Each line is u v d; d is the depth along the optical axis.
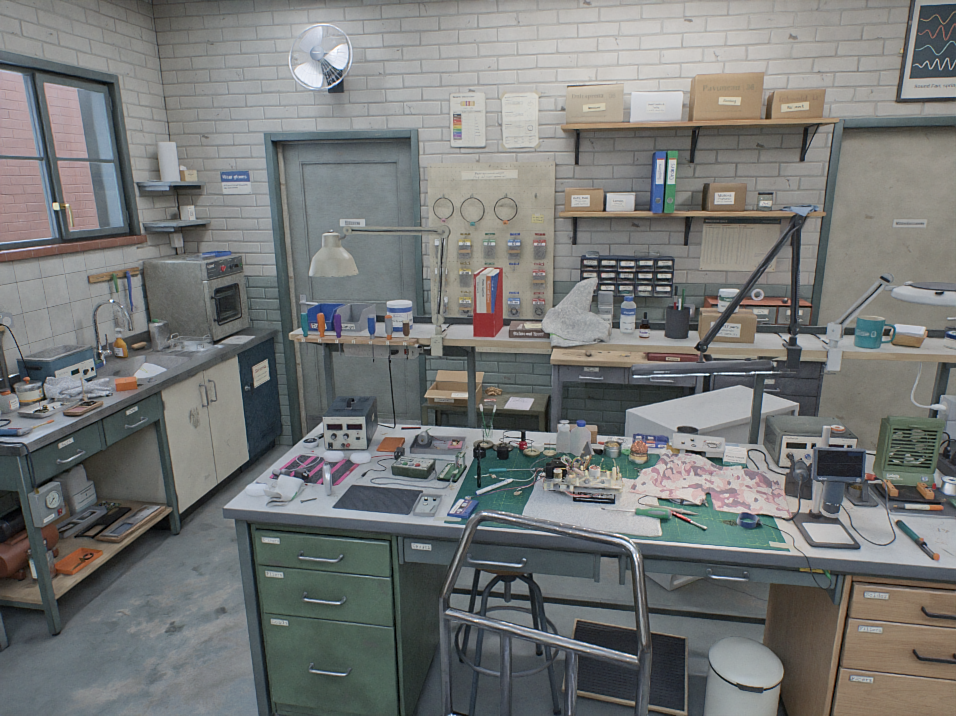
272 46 3.967
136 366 3.766
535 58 3.725
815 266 3.755
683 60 3.595
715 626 2.747
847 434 2.174
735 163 3.690
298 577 2.049
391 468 2.191
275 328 4.465
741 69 3.557
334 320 2.307
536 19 3.671
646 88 3.665
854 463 1.717
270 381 4.441
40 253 3.255
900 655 1.765
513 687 2.428
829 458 1.724
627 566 1.847
